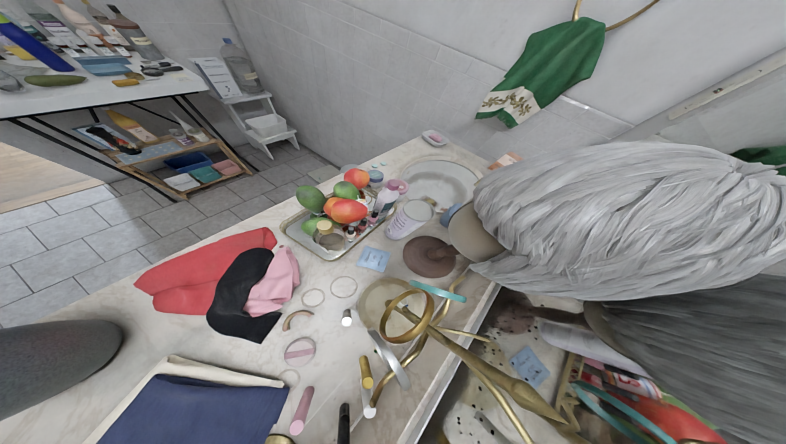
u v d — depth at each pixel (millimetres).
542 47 430
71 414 218
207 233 1125
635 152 93
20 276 864
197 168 1305
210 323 283
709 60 350
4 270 864
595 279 108
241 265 327
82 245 974
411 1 525
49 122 859
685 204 79
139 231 1062
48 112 635
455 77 602
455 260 417
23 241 937
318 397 264
